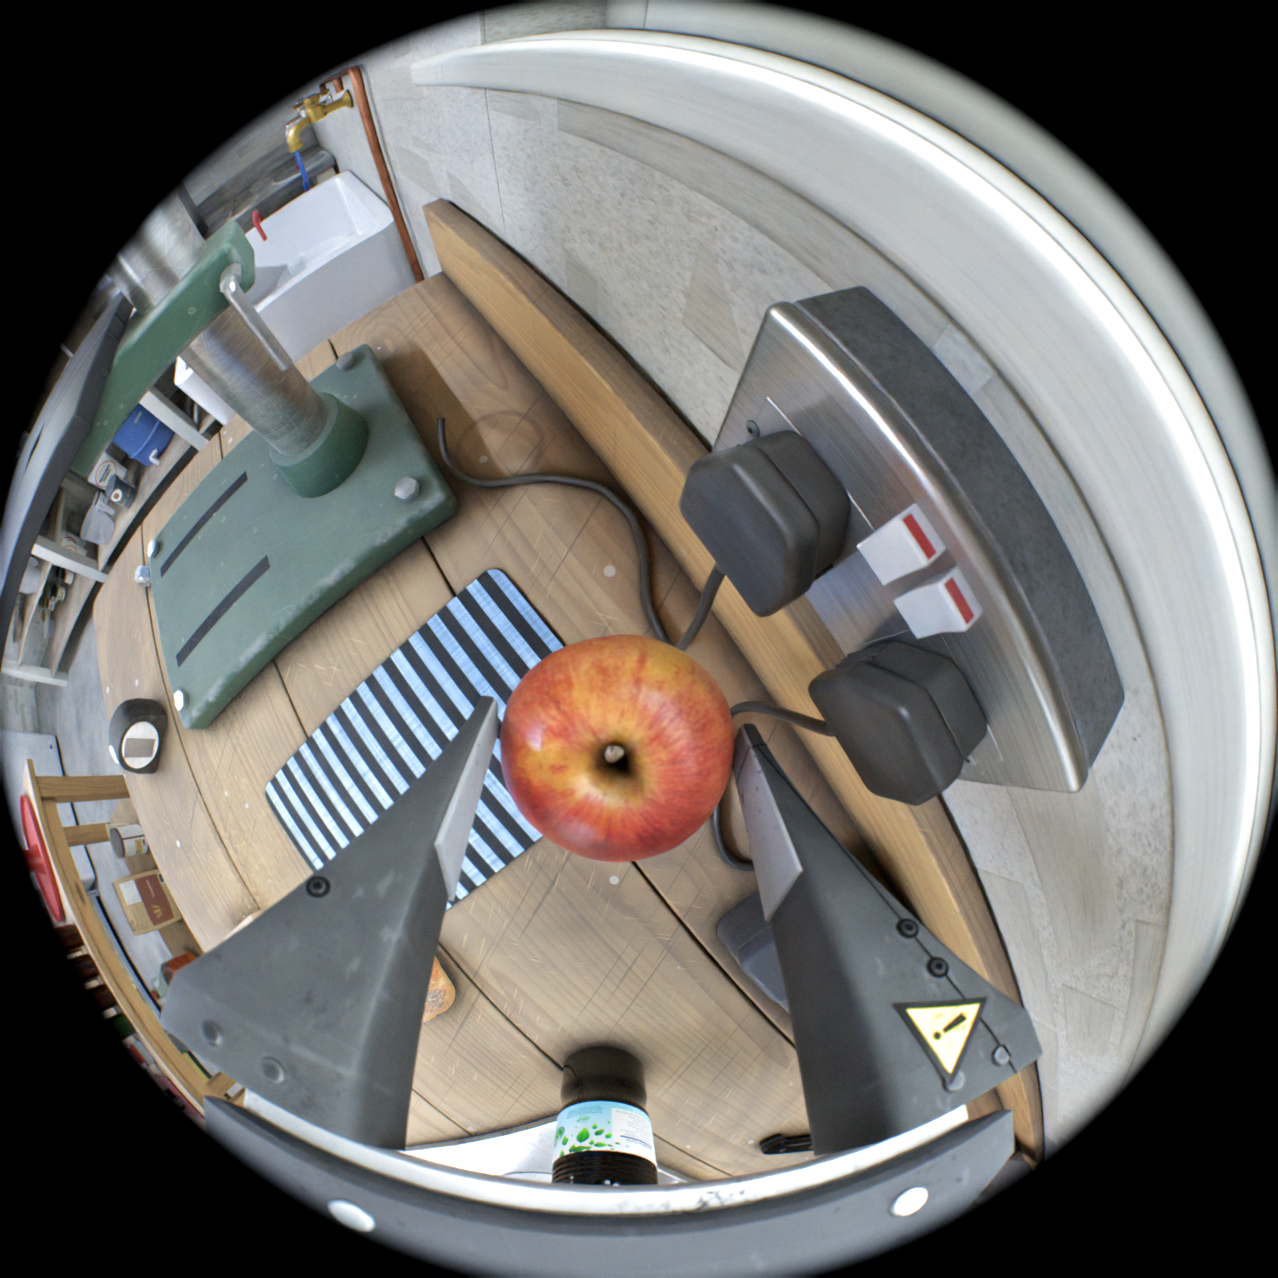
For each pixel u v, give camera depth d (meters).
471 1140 0.235
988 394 0.087
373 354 0.312
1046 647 0.084
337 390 0.300
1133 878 0.089
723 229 0.120
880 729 0.118
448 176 0.235
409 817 0.082
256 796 0.284
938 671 0.108
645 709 0.113
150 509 1.174
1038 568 0.086
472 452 0.334
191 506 0.278
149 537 0.303
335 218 0.604
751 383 0.116
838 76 0.053
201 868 0.264
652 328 0.208
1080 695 0.082
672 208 0.128
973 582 0.088
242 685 0.286
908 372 0.090
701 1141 0.259
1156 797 0.076
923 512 0.091
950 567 0.093
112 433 0.097
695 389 0.217
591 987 0.284
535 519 0.330
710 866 0.304
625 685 0.115
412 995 0.058
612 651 0.123
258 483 0.285
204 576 0.271
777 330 0.093
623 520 0.334
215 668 0.263
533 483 0.333
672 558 0.332
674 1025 0.282
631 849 0.118
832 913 0.074
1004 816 0.174
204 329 0.110
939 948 0.063
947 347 0.089
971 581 0.089
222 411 0.504
